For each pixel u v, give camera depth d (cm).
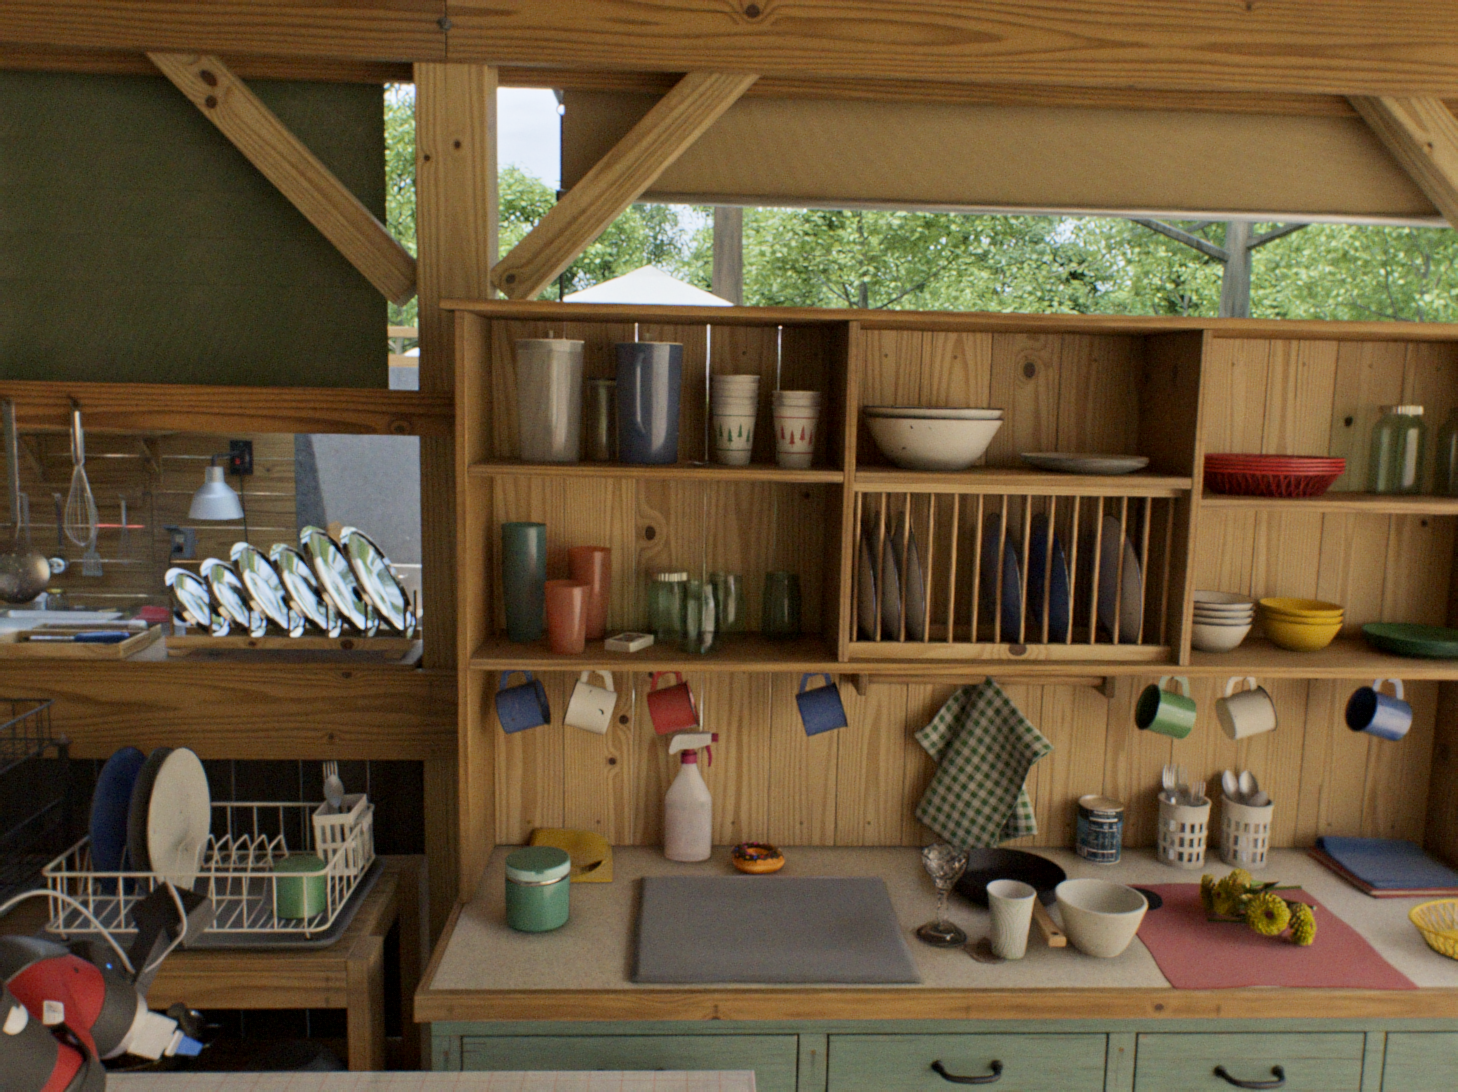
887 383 234.0
